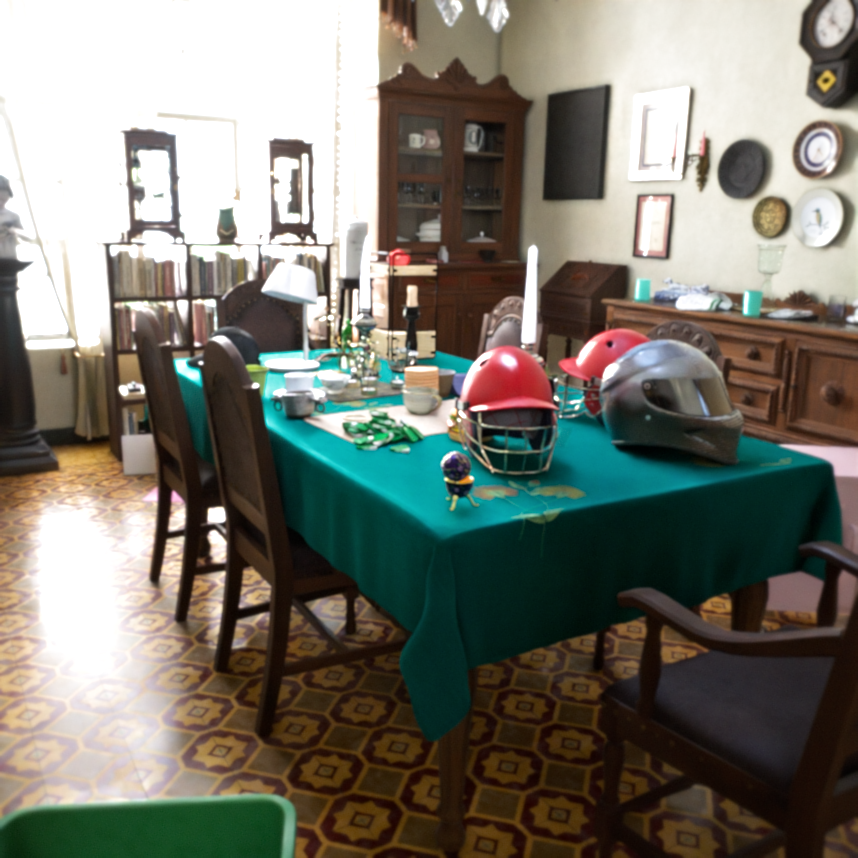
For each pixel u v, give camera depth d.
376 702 2.336
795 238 3.909
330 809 1.911
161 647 2.604
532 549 1.582
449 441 2.132
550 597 1.631
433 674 1.491
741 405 3.665
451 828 1.771
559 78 5.187
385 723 2.241
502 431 2.093
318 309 5.000
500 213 5.736
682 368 1.937
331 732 2.196
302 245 4.734
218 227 4.579
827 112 3.711
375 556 1.705
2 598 2.905
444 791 1.753
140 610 2.841
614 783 1.620
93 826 1.166
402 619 1.625
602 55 4.852
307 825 1.860
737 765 1.388
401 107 5.007
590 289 4.794
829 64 3.573
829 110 3.702
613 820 1.632
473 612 1.545
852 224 3.665
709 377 1.948
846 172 3.664
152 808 1.170
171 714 2.258
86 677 2.427
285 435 2.123
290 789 1.975
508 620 1.587
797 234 3.866
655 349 1.990
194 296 4.508
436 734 1.489
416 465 1.918
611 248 4.950
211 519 3.699
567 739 2.190
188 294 4.492
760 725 1.433
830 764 1.250
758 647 1.308
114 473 4.313
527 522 1.568
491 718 2.275
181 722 2.224
